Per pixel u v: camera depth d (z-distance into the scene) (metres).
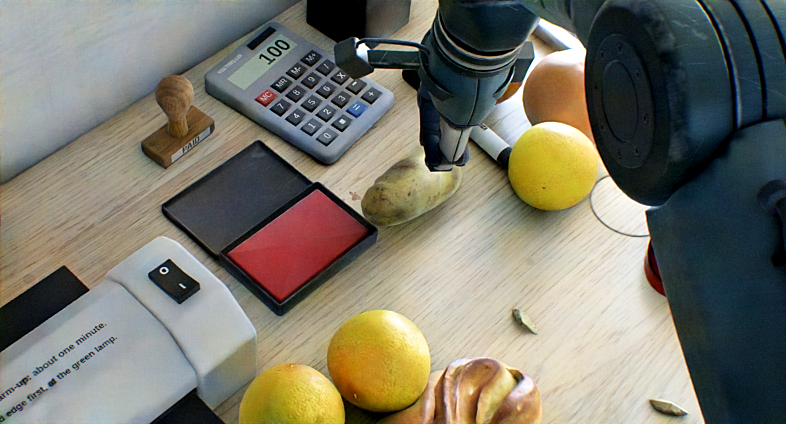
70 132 1.016
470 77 0.767
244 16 1.101
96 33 0.966
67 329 0.800
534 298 0.931
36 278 0.925
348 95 1.045
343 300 0.923
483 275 0.944
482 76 0.760
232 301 0.825
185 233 0.959
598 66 0.495
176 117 0.983
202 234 0.956
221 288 0.824
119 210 0.972
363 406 0.832
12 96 0.938
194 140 1.010
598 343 0.906
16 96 0.941
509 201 0.995
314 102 1.037
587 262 0.956
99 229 0.959
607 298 0.934
